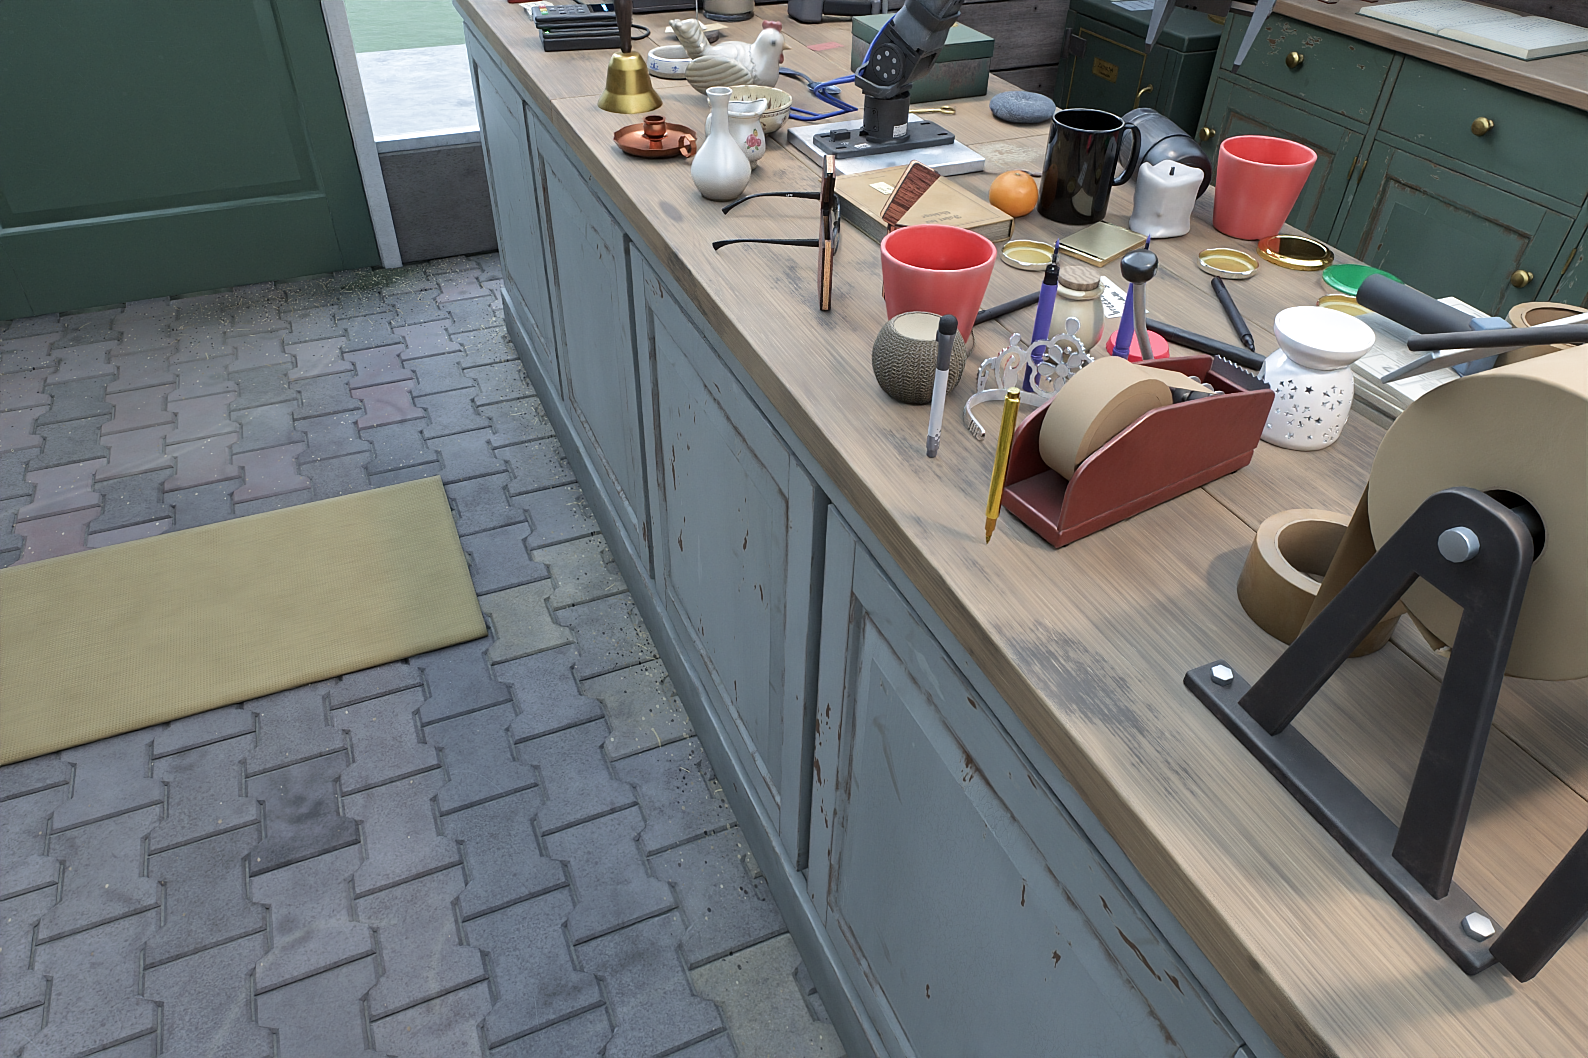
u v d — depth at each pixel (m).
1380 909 0.563
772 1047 1.404
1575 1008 0.522
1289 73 2.435
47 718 1.803
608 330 1.717
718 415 1.273
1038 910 0.795
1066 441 0.763
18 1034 1.395
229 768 1.742
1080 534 0.792
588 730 1.824
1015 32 3.140
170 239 2.946
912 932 1.061
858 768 1.101
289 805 1.688
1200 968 0.609
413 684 1.899
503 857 1.622
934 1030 1.070
